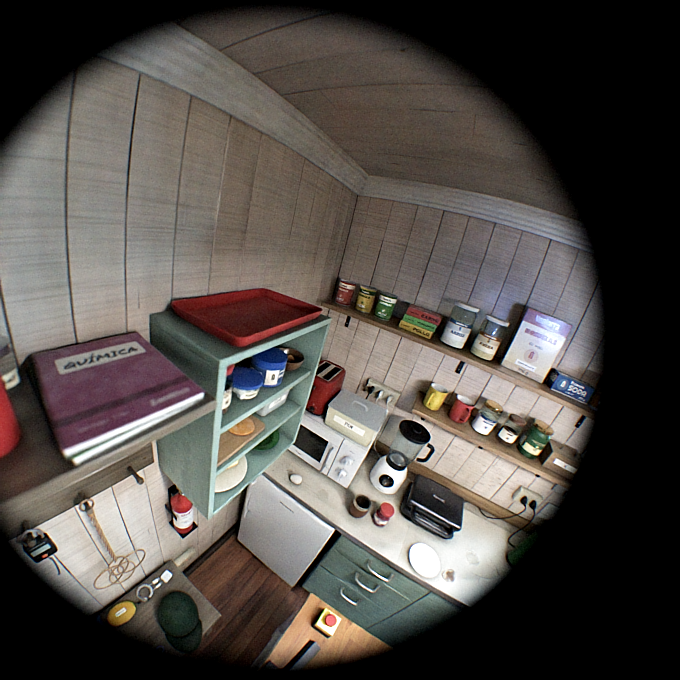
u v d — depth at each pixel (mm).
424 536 901
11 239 292
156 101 365
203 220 560
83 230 374
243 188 609
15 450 234
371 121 541
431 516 904
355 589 988
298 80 428
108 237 413
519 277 809
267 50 342
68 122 285
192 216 533
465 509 1030
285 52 341
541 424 763
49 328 385
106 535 656
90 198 362
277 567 1304
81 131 304
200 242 578
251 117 518
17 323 338
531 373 752
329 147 746
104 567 690
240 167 574
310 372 820
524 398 868
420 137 546
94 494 556
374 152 748
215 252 625
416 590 781
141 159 397
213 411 465
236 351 458
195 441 541
